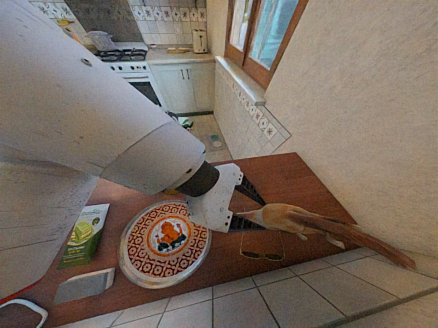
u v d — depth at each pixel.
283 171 0.441
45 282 0.256
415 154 0.229
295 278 0.239
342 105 0.320
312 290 0.204
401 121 0.235
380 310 0.159
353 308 0.164
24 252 0.071
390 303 0.164
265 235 0.318
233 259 0.287
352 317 0.155
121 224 0.325
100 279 0.240
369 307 0.162
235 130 1.177
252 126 0.819
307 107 0.415
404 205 0.256
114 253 0.288
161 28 1.280
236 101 0.987
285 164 0.460
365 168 0.304
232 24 0.815
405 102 0.226
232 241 0.309
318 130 0.397
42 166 0.083
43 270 0.081
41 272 0.080
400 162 0.248
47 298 0.243
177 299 0.237
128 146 0.053
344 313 0.159
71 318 0.229
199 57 1.263
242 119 0.954
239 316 0.180
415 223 0.247
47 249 0.082
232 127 1.245
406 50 0.213
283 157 0.480
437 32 0.185
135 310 0.228
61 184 0.091
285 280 0.238
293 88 0.451
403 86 0.224
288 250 0.301
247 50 0.712
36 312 0.232
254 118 0.768
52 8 1.058
